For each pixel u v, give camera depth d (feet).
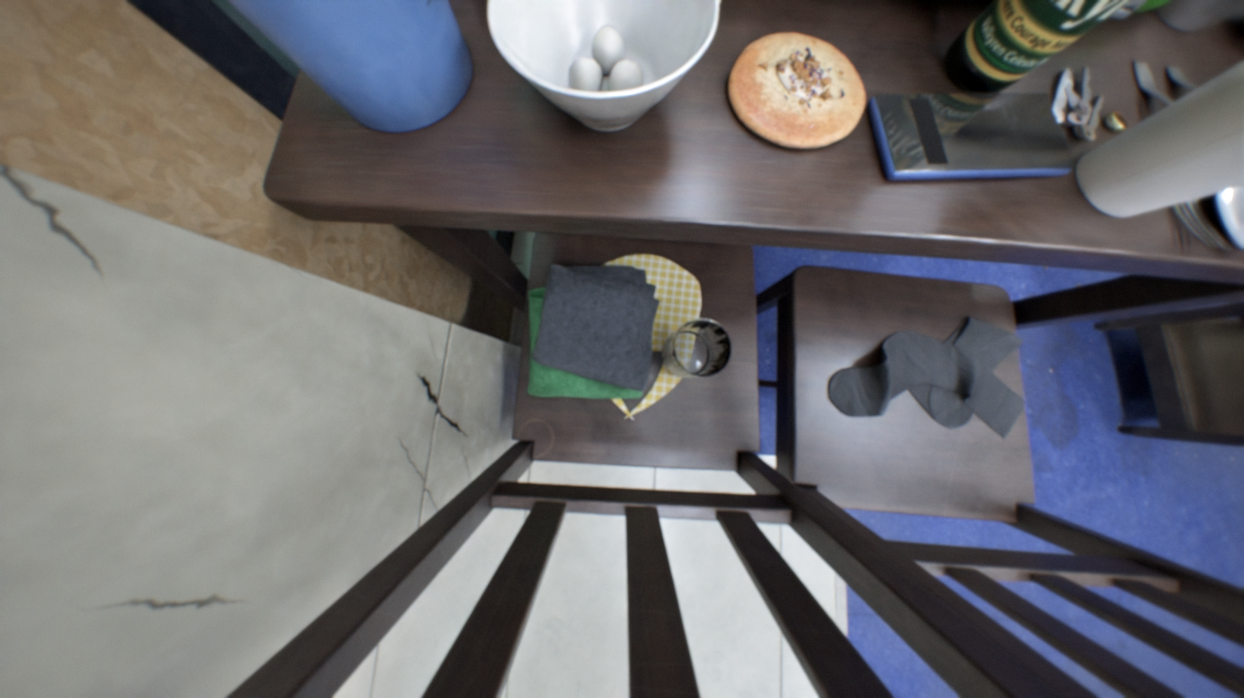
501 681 0.460
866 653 2.584
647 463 1.500
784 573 0.727
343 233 1.218
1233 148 0.475
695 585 2.701
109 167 0.635
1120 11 0.701
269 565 0.556
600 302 1.418
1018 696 0.424
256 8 0.452
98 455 0.355
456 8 0.775
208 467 0.463
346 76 0.563
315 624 0.501
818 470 1.488
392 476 0.870
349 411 0.716
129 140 0.659
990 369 1.559
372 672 2.591
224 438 0.482
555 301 1.406
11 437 0.297
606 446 1.516
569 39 0.671
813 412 1.538
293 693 0.400
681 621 0.583
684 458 1.503
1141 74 0.726
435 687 0.444
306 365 0.609
